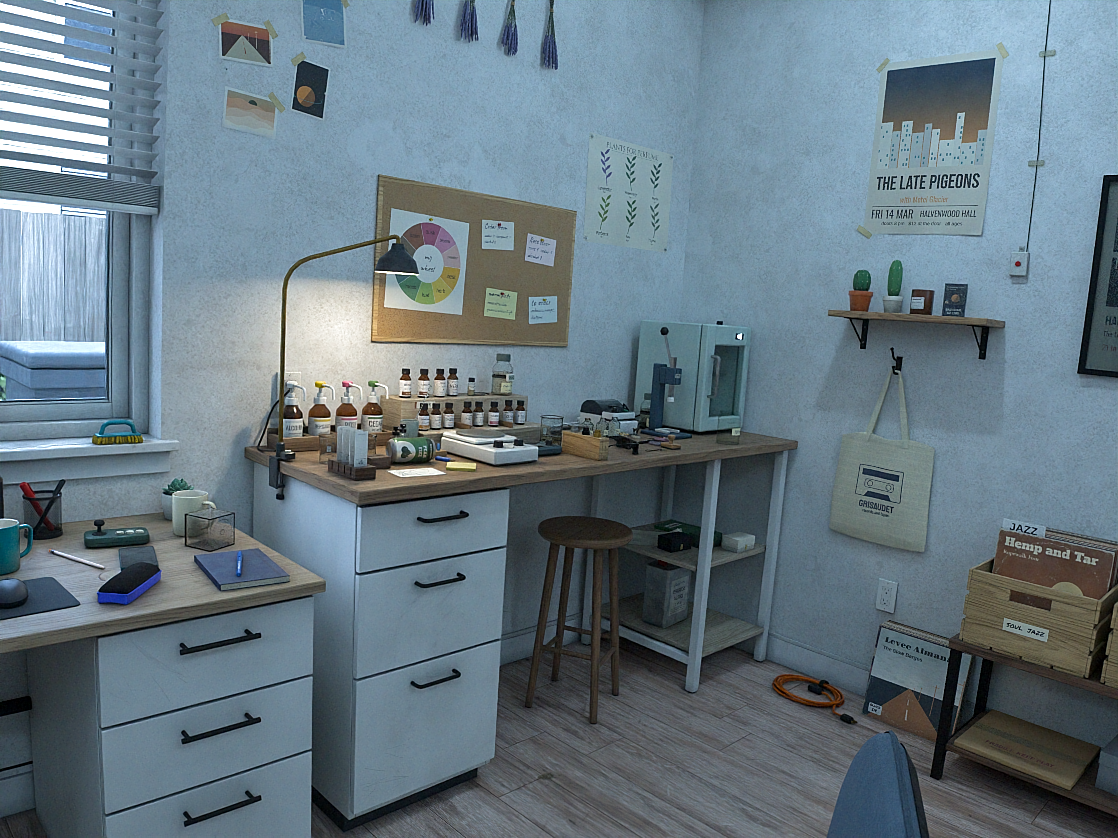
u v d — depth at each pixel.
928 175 2.746
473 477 2.053
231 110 2.109
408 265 2.165
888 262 2.866
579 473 2.303
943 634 2.779
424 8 2.426
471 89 2.627
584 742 2.544
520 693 2.850
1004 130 2.564
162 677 1.505
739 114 3.276
